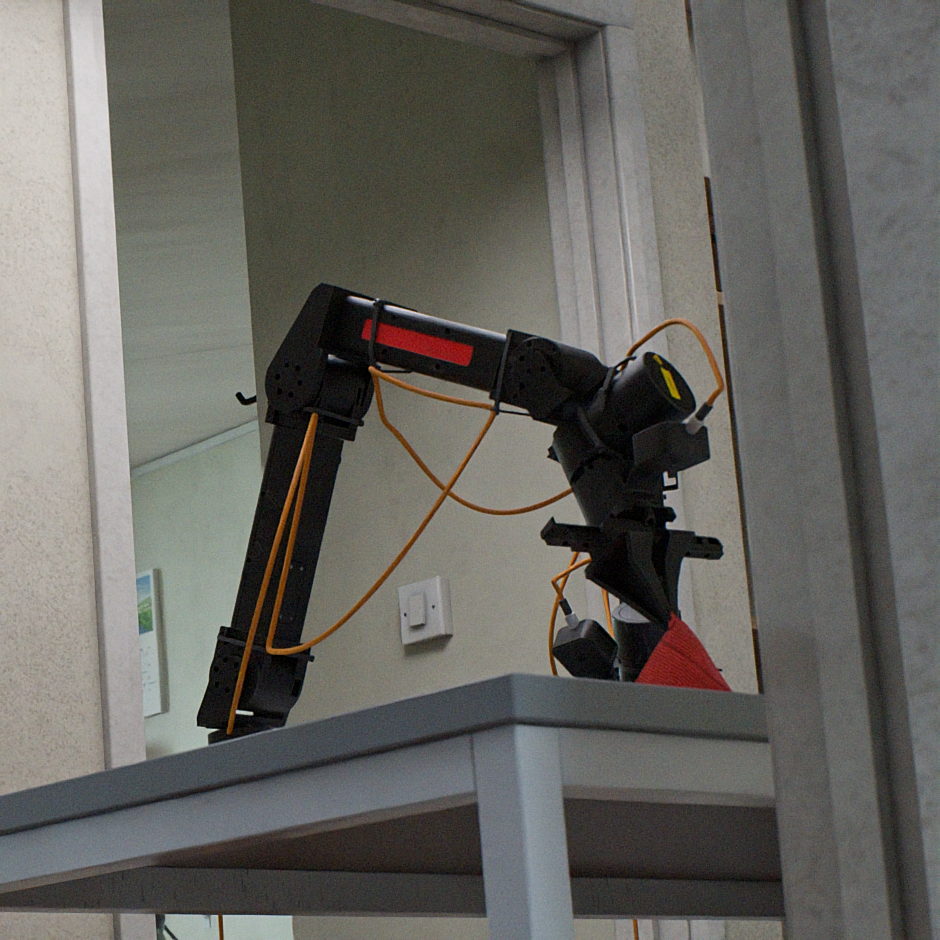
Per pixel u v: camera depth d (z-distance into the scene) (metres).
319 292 2.318
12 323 2.876
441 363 2.235
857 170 1.400
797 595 1.471
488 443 3.749
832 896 1.437
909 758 1.401
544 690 1.593
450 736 1.632
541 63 3.622
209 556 7.537
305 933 4.006
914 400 1.361
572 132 3.547
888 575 1.421
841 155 1.465
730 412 4.666
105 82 3.004
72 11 2.990
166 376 6.938
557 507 3.628
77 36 2.988
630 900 2.642
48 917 2.758
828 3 1.423
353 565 3.972
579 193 3.529
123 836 1.890
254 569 2.360
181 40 4.827
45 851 1.965
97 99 2.987
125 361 6.787
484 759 1.606
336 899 2.409
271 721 2.389
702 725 1.674
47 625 2.827
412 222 3.913
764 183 1.510
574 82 3.556
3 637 2.792
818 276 1.459
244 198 4.251
